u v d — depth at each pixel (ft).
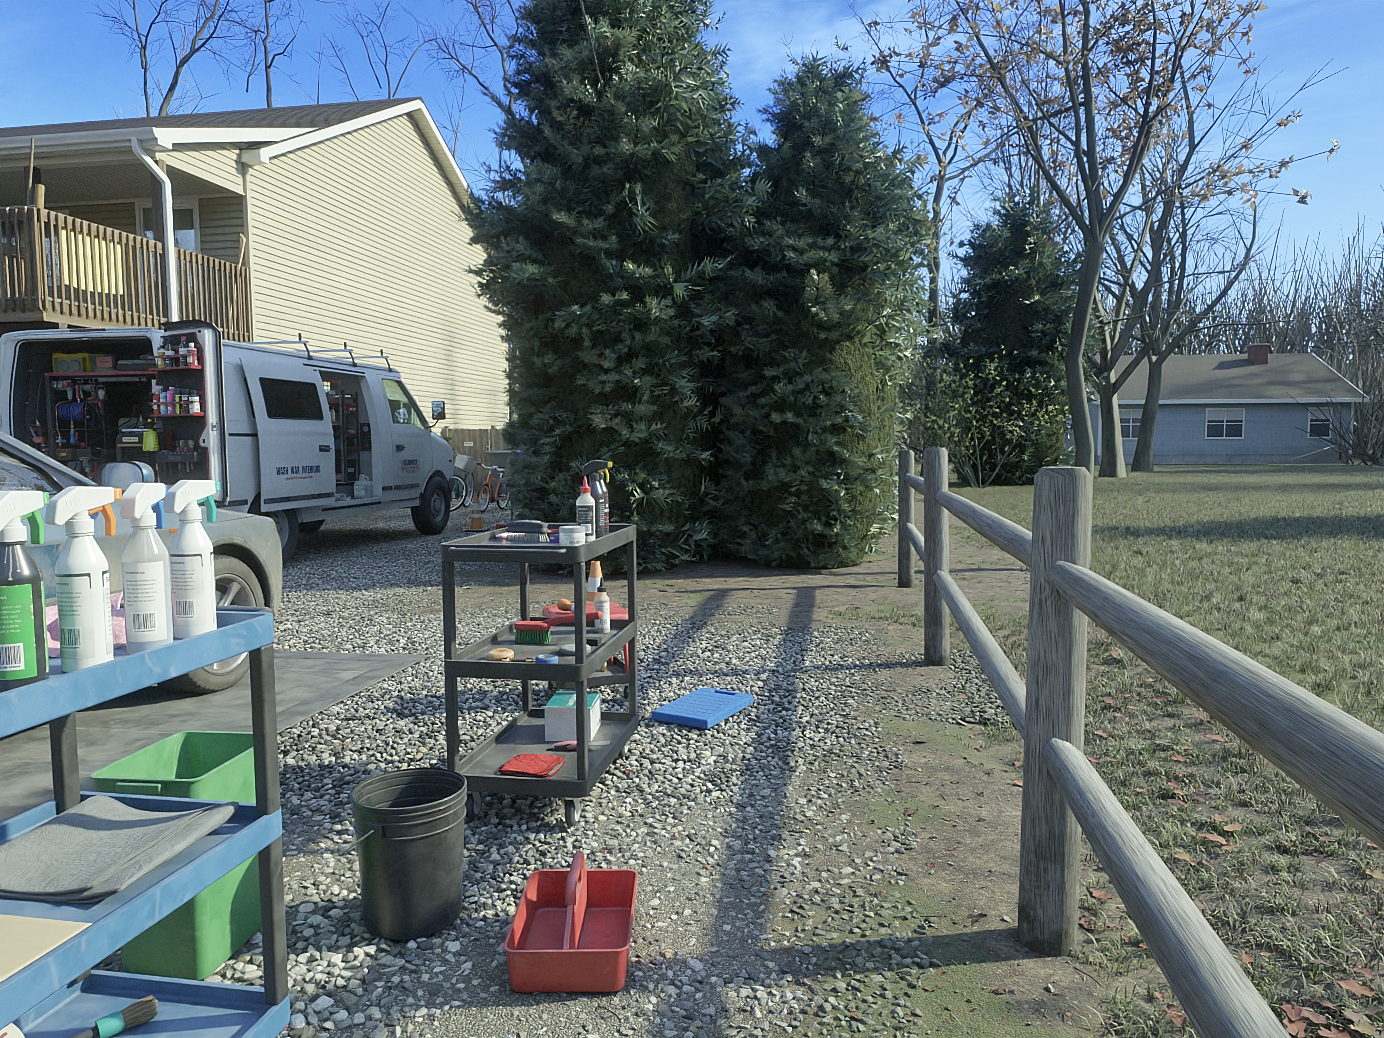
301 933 7.177
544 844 8.697
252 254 45.775
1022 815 6.956
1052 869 6.759
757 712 12.986
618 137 24.993
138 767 6.800
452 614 8.969
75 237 35.411
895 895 7.683
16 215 33.874
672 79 24.116
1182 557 28.748
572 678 8.734
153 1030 5.251
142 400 27.000
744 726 12.329
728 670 15.451
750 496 27.952
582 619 8.715
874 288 27.996
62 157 40.348
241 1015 5.385
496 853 8.552
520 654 9.603
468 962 6.723
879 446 28.310
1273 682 3.233
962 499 12.071
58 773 5.436
